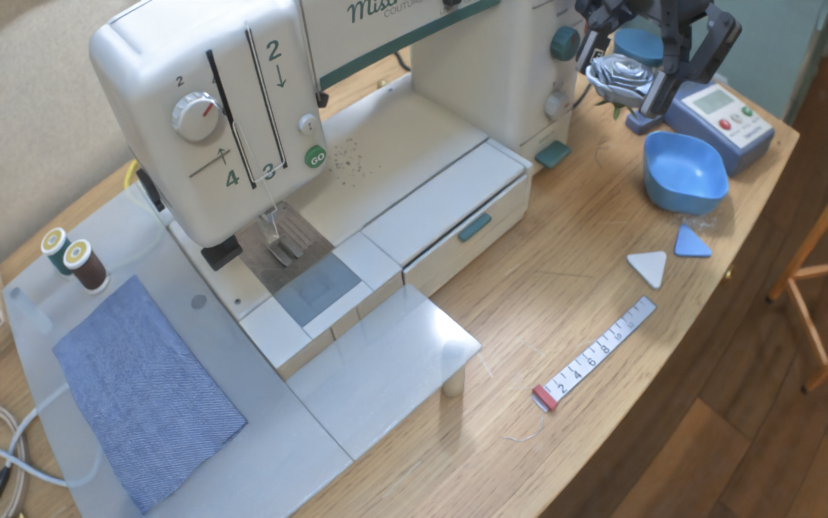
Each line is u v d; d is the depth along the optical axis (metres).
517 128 0.479
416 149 0.500
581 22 0.443
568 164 0.588
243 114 0.278
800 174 1.637
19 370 0.454
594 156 0.595
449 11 0.355
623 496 1.056
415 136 0.512
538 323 0.470
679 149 0.563
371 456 0.405
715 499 1.018
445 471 0.396
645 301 0.474
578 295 0.485
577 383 0.431
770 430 1.098
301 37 0.278
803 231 1.472
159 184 0.289
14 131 0.494
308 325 0.392
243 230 0.451
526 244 0.523
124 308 0.405
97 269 0.406
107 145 0.620
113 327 0.394
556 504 1.062
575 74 0.493
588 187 0.566
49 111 0.522
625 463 1.102
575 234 0.528
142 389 0.360
